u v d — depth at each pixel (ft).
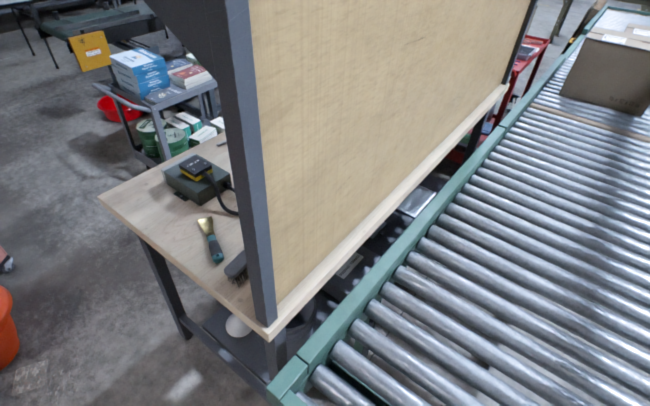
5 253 6.439
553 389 2.681
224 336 5.069
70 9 19.122
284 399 2.396
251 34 1.473
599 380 2.747
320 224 2.917
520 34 5.750
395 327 3.031
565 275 3.538
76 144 9.772
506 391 2.648
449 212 4.265
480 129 6.747
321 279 3.130
